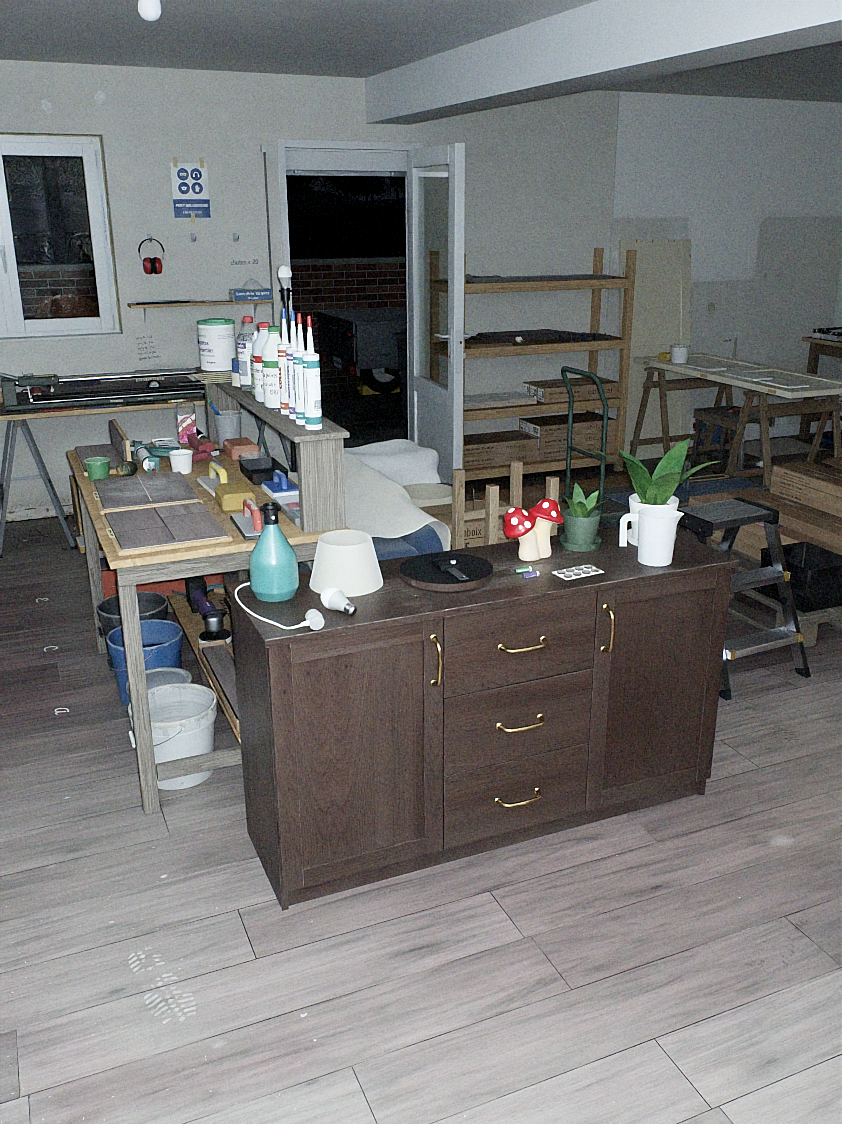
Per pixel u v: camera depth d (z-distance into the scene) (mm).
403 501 3436
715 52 3315
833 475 5219
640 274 7070
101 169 5634
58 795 3162
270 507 2517
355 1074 2144
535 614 2654
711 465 7203
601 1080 2125
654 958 2471
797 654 3959
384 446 4739
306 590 2649
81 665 4062
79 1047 2211
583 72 3895
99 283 5788
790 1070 2149
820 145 7418
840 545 4629
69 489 6007
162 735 3099
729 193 7227
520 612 2632
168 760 3143
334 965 2449
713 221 7244
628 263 6585
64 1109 2059
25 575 5062
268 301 5996
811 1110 2054
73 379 5294
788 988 2375
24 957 2477
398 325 8664
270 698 2424
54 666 4054
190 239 5853
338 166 6170
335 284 9822
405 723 2602
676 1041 2224
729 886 2732
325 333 9256
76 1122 2030
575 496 2990
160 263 5759
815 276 7770
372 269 9925
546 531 2856
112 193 5612
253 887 2732
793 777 3255
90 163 5582
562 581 2710
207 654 3617
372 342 8610
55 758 3375
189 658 4124
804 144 7358
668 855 2864
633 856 2859
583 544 2953
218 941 2530
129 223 5695
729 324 7579
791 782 3226
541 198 6664
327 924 2590
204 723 3157
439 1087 2109
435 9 3913
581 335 6702
